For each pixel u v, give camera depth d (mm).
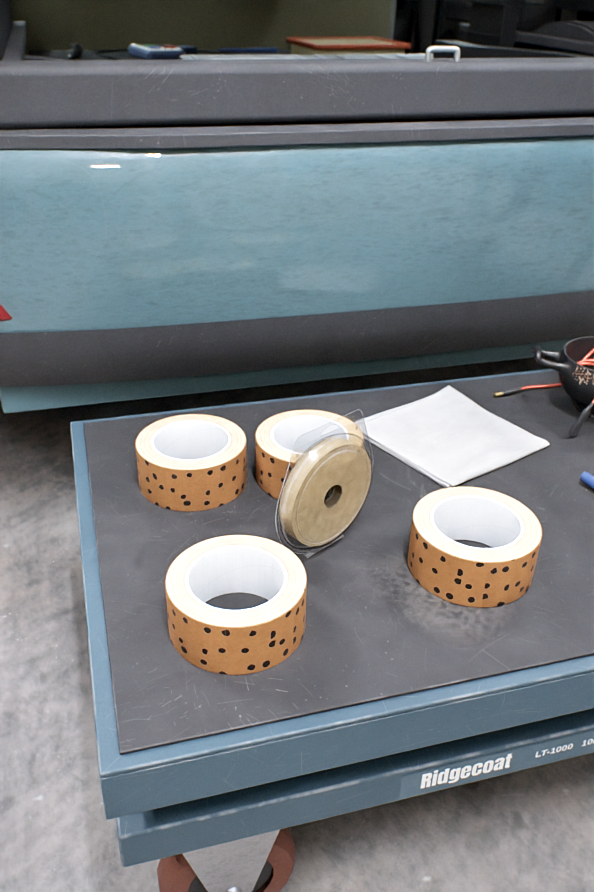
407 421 956
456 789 879
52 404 1108
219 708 587
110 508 798
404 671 622
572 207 1097
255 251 1008
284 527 707
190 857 669
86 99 923
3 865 794
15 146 903
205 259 997
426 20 2632
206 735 568
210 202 965
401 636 655
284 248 1015
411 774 664
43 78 900
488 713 625
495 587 673
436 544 678
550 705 643
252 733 573
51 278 969
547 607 688
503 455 886
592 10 1637
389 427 943
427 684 611
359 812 852
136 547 746
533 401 1016
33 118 918
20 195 918
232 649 601
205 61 962
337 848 817
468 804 863
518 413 987
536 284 1146
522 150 1042
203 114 965
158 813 622
